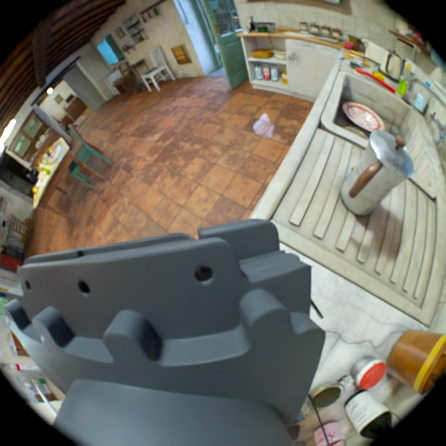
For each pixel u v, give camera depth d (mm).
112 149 2199
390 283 210
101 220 1675
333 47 738
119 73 3070
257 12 880
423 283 167
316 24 680
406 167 130
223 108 1834
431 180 215
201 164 1557
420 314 136
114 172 1928
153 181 1643
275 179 344
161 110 2222
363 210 254
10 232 2063
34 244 2282
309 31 860
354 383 140
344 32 600
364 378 110
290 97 1674
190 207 1414
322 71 1080
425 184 223
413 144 329
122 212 1613
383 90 375
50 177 1189
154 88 2817
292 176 340
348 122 545
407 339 114
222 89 2050
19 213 2486
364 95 482
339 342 198
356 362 162
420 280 171
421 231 209
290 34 860
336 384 144
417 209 226
